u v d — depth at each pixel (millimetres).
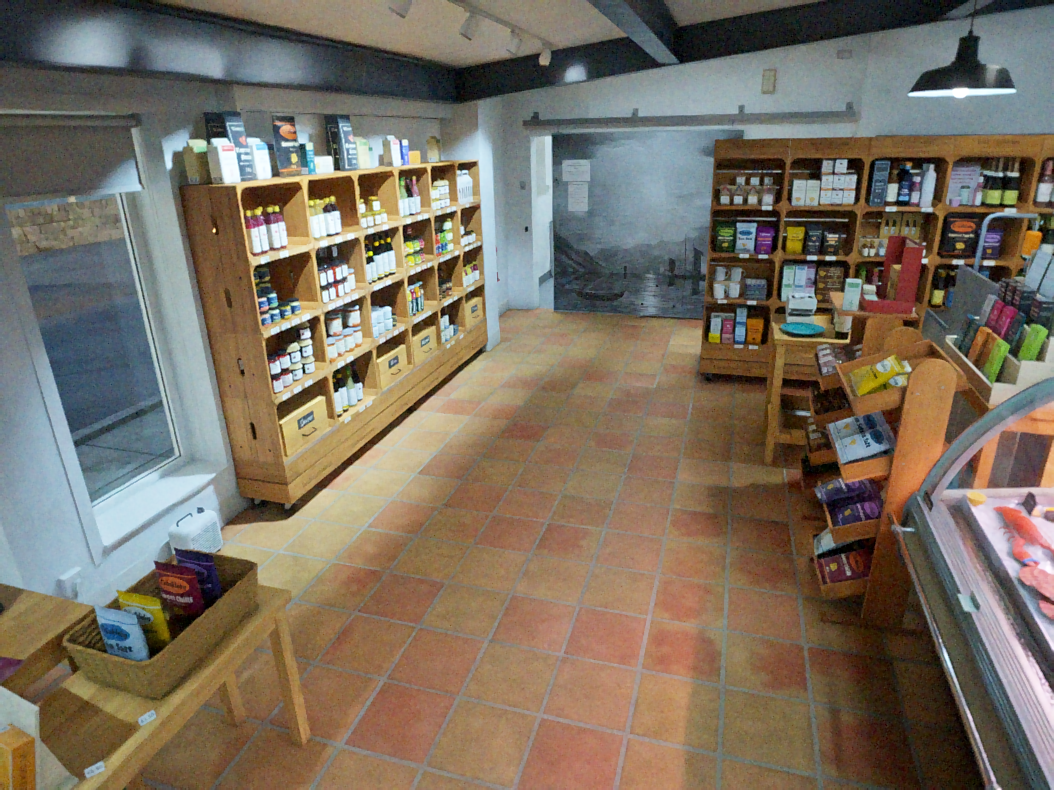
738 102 6380
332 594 2955
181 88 3010
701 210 6755
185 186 3020
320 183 3922
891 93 5860
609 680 2444
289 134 3407
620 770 2093
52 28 2266
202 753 2182
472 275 5835
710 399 5006
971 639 1685
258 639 1947
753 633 2653
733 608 2797
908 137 4325
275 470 3469
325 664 2557
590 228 7153
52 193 2593
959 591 1830
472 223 5868
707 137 6499
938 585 1970
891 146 4372
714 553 3169
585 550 3223
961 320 3461
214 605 1760
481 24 3928
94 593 2782
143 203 3074
